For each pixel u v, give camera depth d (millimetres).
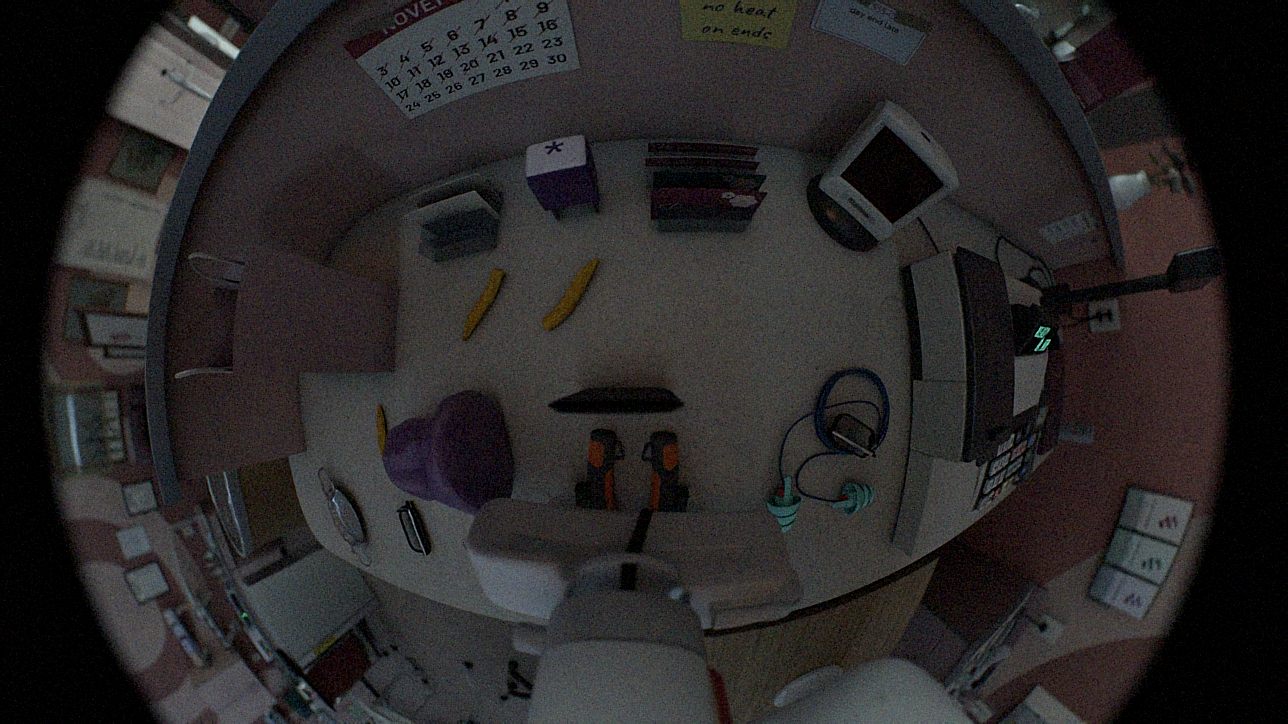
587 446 270
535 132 239
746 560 164
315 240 239
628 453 269
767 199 264
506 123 216
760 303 265
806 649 279
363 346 227
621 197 269
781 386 264
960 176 186
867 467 261
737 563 159
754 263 265
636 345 268
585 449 270
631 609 110
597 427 269
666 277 267
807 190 258
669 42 137
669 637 98
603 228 269
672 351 267
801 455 264
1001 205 182
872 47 85
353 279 202
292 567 596
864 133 148
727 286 266
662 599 119
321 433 282
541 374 271
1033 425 188
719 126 244
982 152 120
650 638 95
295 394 275
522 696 938
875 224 220
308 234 220
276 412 229
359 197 241
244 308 81
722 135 258
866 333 261
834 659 277
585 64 158
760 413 265
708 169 229
